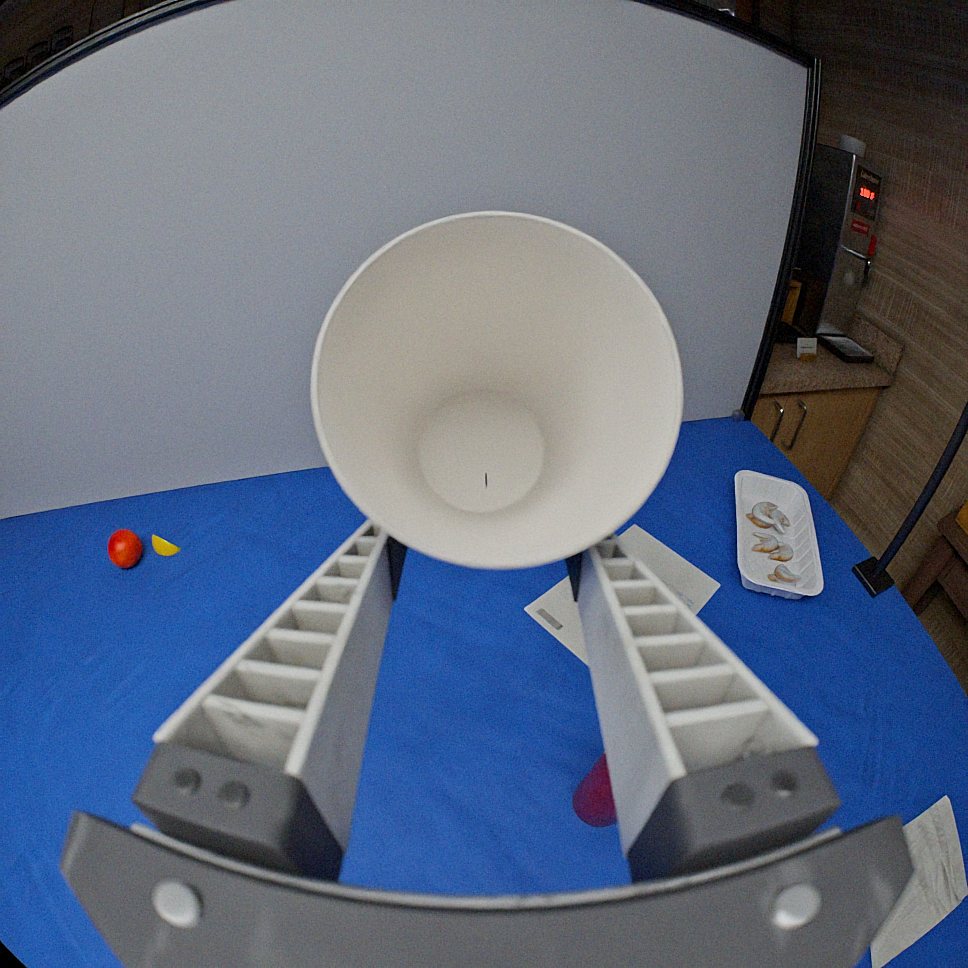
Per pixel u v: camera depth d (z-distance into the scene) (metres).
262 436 0.669
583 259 0.107
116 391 0.545
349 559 0.109
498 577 0.586
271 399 0.637
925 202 0.804
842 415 1.181
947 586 0.735
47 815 0.244
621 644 0.084
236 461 0.681
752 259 0.679
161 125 0.356
